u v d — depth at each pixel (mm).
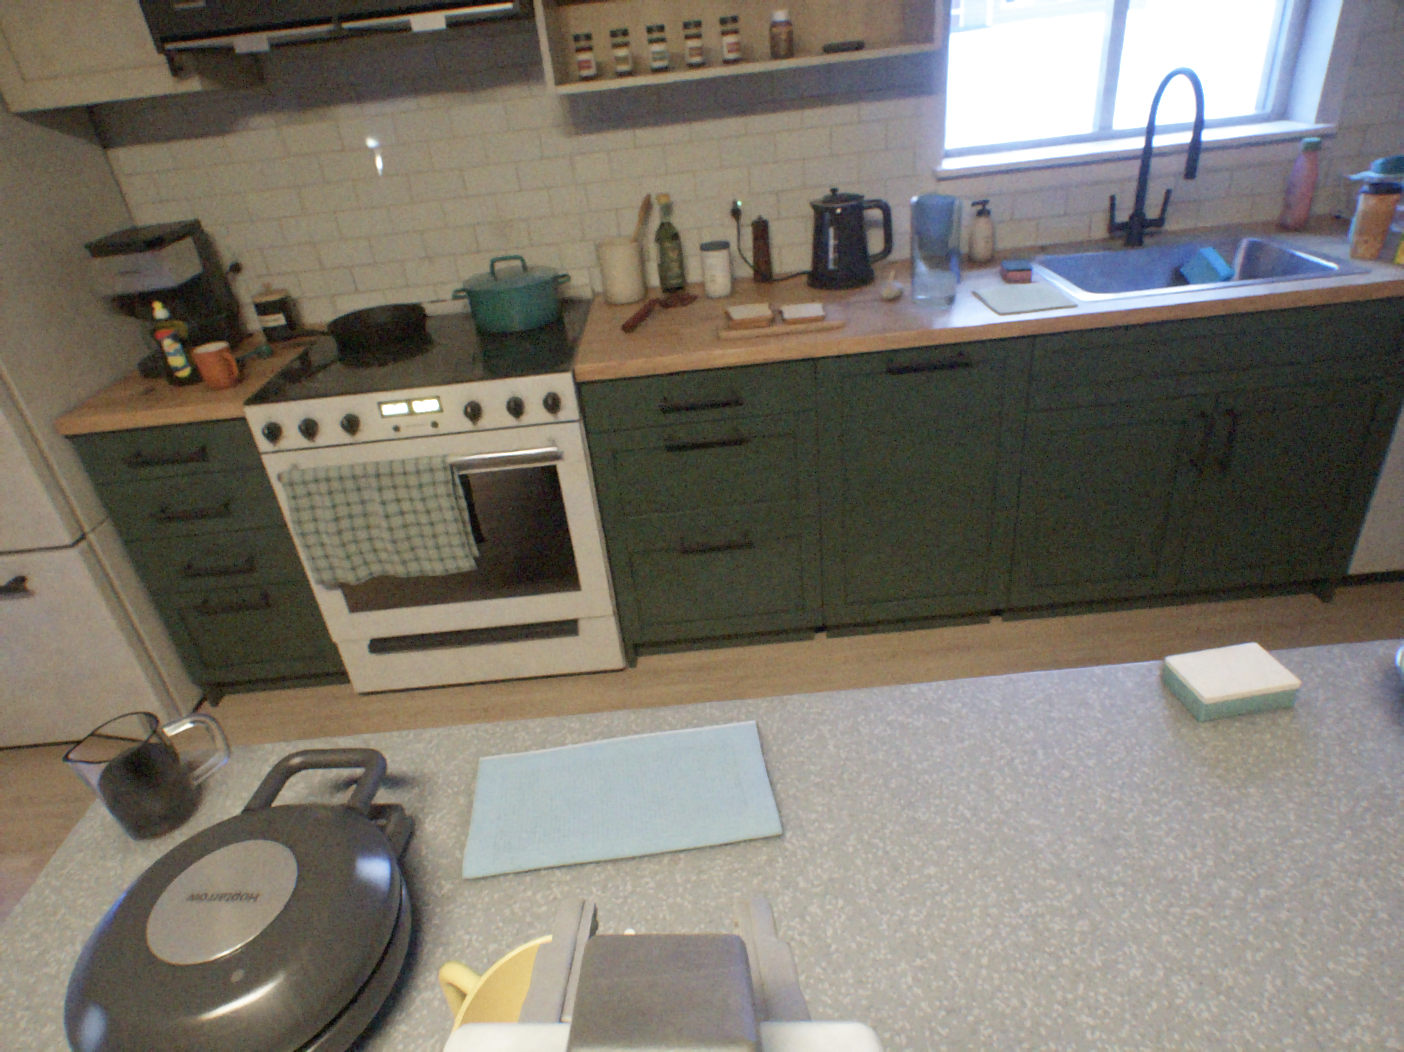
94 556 2068
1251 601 2389
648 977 152
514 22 2141
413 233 2387
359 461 2005
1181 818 723
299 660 2350
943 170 2289
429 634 2261
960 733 833
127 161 2281
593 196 2348
